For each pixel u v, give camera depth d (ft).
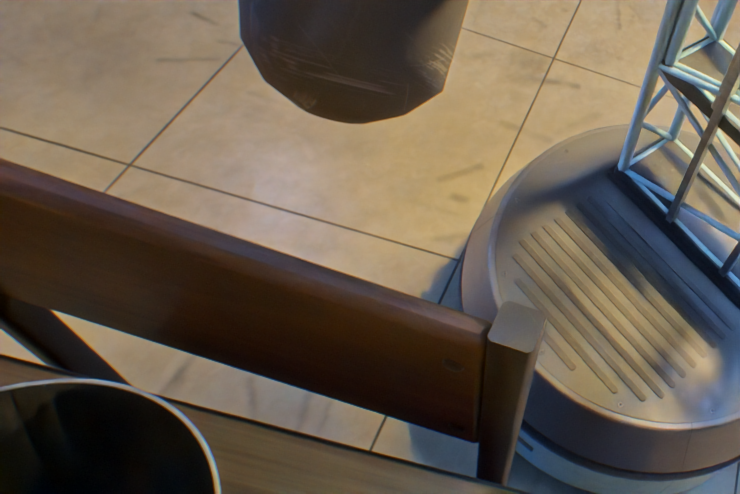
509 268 3.018
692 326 3.103
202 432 1.188
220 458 1.173
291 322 1.094
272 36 0.241
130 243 0.980
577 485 3.251
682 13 2.559
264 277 0.973
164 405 0.732
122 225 0.952
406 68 0.261
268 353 1.264
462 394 1.191
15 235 1.065
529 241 3.125
